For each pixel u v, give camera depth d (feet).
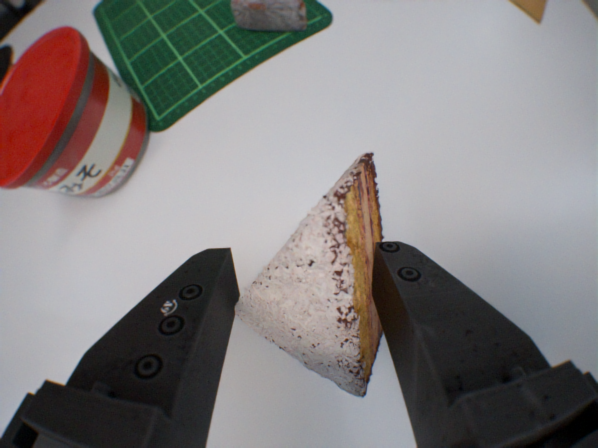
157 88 0.755
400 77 0.733
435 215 0.689
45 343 0.696
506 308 0.651
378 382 0.650
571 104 0.704
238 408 0.657
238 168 0.723
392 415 0.636
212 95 0.748
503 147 0.699
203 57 0.759
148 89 0.757
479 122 0.710
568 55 0.727
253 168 0.721
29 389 0.678
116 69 0.787
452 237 0.681
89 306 0.703
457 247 0.677
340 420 0.642
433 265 0.299
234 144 0.731
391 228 0.690
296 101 0.737
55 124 0.388
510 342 0.185
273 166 0.720
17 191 0.764
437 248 0.680
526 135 0.700
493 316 0.216
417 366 0.206
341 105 0.730
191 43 0.768
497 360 0.172
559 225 0.665
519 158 0.693
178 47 0.770
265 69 0.753
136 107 0.662
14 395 0.676
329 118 0.727
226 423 0.652
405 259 0.314
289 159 0.720
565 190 0.675
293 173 0.715
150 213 0.722
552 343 0.626
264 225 0.705
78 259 0.720
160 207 0.723
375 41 0.750
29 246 0.736
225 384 0.666
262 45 0.753
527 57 0.730
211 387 0.233
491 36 0.743
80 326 0.697
